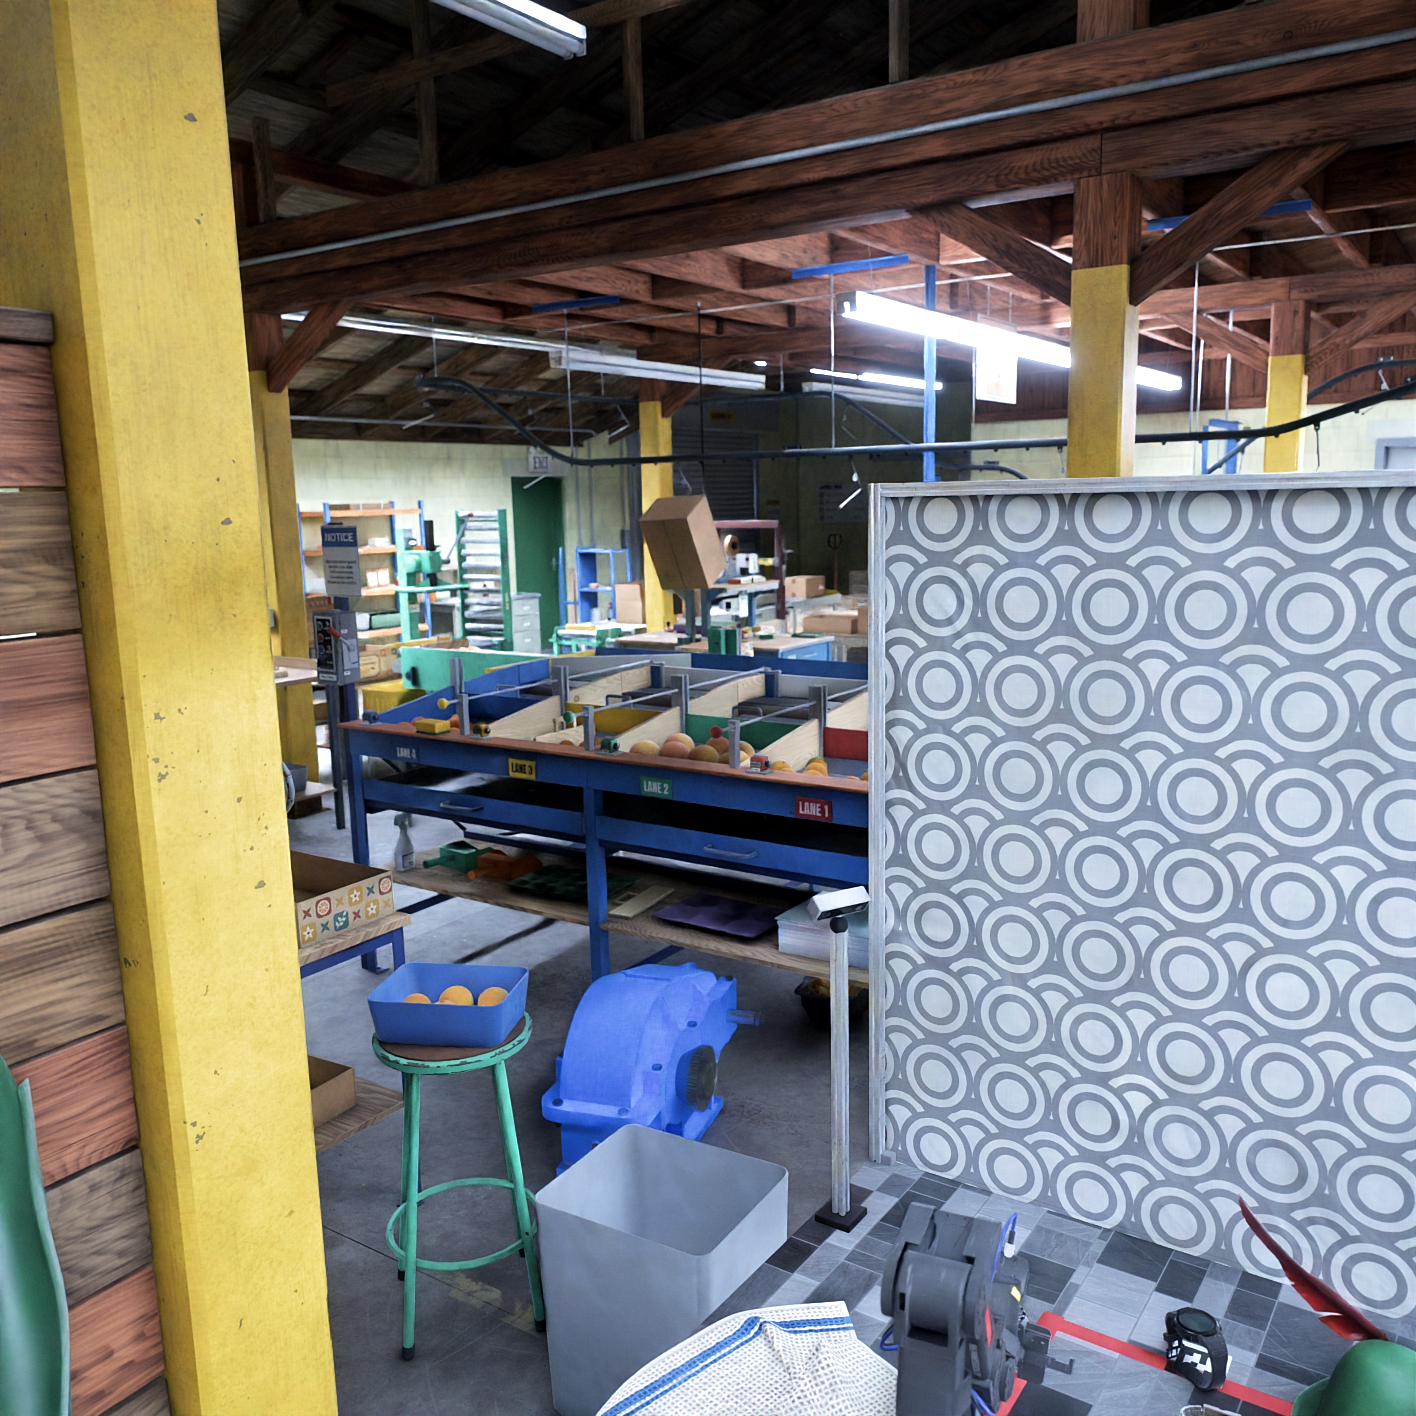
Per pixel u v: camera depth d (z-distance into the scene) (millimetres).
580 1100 3143
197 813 1395
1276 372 7248
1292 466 7279
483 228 5623
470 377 12001
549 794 4580
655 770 3821
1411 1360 1353
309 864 3211
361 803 4634
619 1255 2271
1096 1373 1526
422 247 5849
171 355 1326
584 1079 3142
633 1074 3109
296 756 7113
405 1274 2593
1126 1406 1470
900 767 1899
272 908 1489
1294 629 1553
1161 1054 1736
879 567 1846
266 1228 1518
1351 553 1503
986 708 1804
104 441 1279
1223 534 1583
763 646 7583
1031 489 1695
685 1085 3223
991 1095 1899
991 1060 1889
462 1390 2510
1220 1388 1496
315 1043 4140
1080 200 4204
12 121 1271
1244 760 1611
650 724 4229
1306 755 1568
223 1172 1460
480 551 9114
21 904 1312
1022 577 1742
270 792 1474
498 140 7399
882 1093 2003
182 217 1325
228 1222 1471
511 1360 2594
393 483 12564
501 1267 2909
